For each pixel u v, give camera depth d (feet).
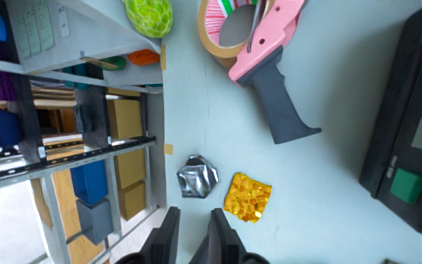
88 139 3.963
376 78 0.500
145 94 4.390
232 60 0.573
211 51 0.573
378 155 0.477
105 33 1.081
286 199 0.714
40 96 5.440
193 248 1.099
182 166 1.001
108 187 3.919
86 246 7.397
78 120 3.491
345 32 0.515
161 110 4.647
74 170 3.817
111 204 4.016
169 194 1.117
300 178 0.668
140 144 4.490
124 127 4.055
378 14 0.473
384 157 0.461
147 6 0.646
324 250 0.675
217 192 0.902
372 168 0.496
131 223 6.847
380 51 0.485
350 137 0.560
